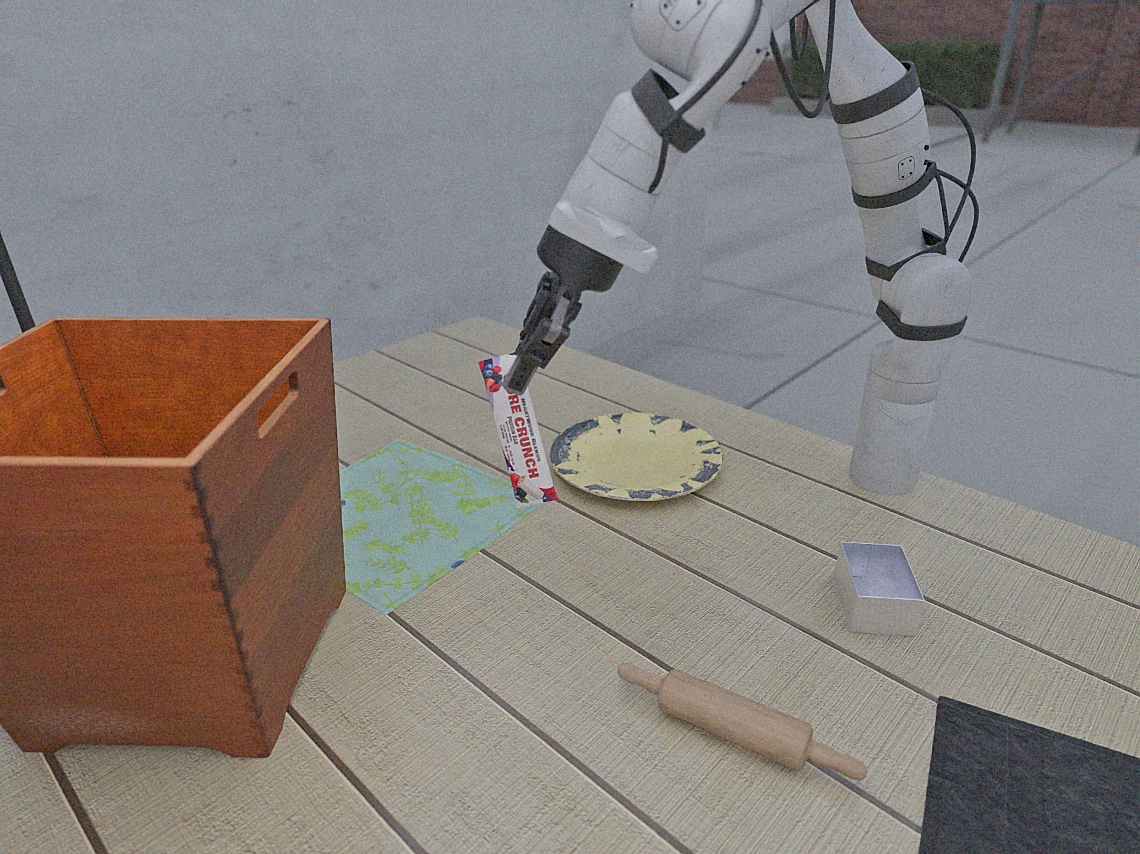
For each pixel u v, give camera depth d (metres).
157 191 2.007
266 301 2.329
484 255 2.930
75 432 0.784
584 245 0.625
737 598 0.877
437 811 0.644
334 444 0.806
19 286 1.045
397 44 2.385
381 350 1.556
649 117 0.574
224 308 2.239
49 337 0.758
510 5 2.657
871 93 0.810
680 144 0.591
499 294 3.055
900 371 0.979
